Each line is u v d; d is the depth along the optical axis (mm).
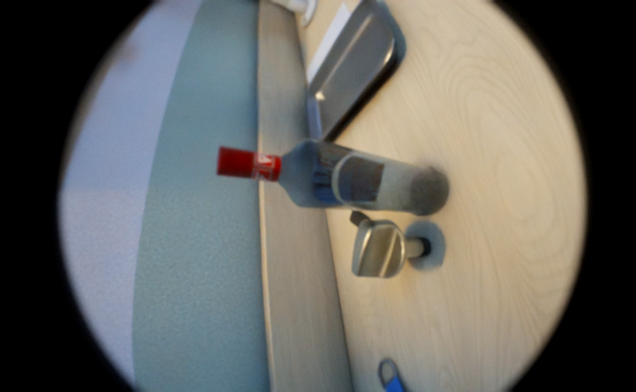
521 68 122
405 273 197
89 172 220
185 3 404
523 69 121
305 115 390
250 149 334
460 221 157
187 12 395
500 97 135
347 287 268
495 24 133
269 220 280
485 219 142
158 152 268
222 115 335
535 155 117
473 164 151
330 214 315
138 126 267
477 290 142
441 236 170
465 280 150
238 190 299
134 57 301
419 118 195
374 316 225
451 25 166
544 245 110
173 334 203
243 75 390
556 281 102
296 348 233
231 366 215
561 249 102
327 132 298
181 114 303
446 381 150
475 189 149
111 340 174
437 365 159
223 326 228
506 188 132
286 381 215
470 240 150
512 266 125
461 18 158
